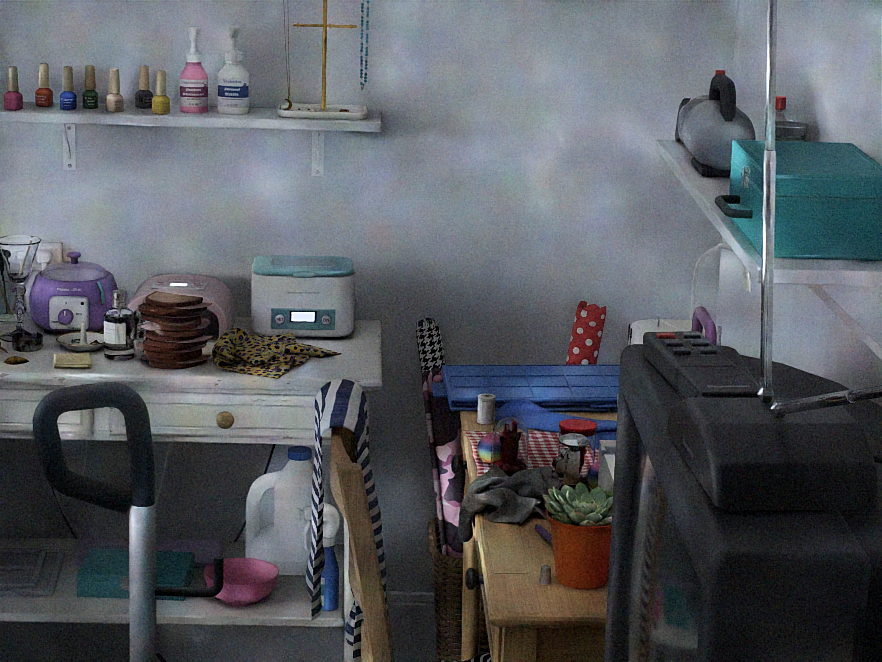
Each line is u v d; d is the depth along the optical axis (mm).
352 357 3925
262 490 4109
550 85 4166
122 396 2492
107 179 4185
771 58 1449
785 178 2763
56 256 4188
